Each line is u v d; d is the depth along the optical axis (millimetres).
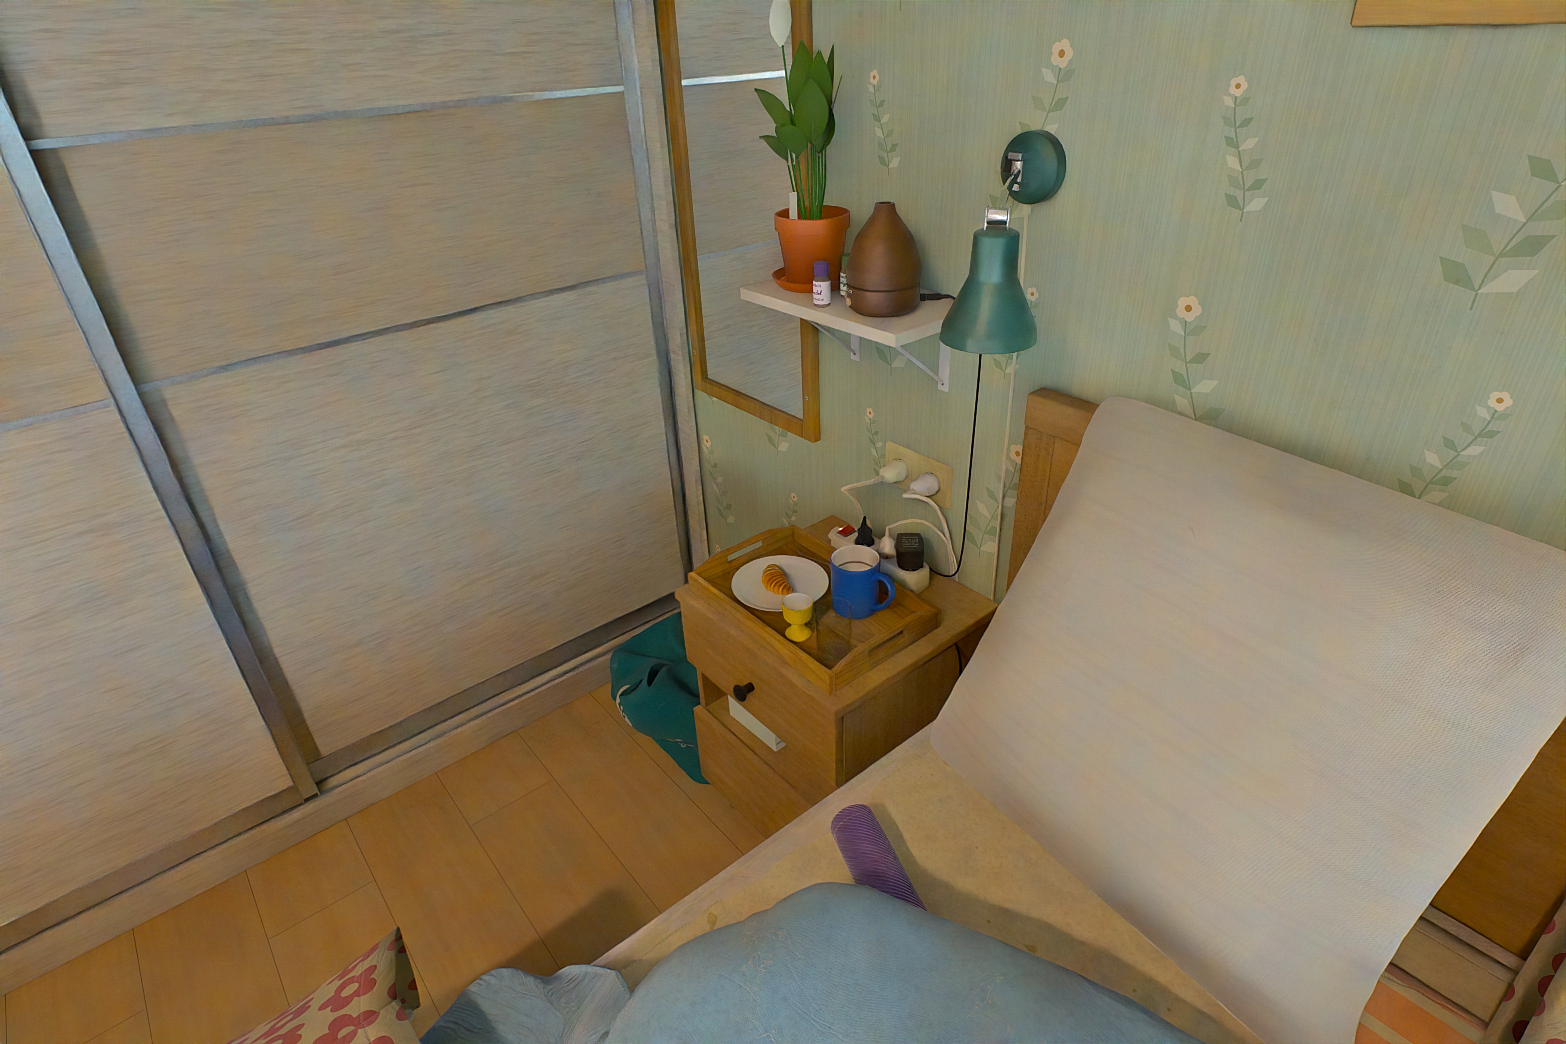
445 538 1736
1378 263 834
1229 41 865
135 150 1204
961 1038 689
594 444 1883
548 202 1615
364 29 1326
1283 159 866
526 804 1788
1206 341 994
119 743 1446
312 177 1355
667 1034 728
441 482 1686
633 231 1751
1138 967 898
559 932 1530
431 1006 1422
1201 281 974
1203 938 798
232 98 1253
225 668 1514
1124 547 915
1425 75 755
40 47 1105
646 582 2132
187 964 1503
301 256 1386
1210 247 952
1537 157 717
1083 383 1143
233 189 1295
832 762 1263
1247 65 861
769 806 1499
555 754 1908
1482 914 934
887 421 1474
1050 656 943
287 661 1620
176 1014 1425
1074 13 977
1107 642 902
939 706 1397
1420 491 876
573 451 1855
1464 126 747
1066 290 1113
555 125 1570
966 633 1356
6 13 1074
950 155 1178
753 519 1945
